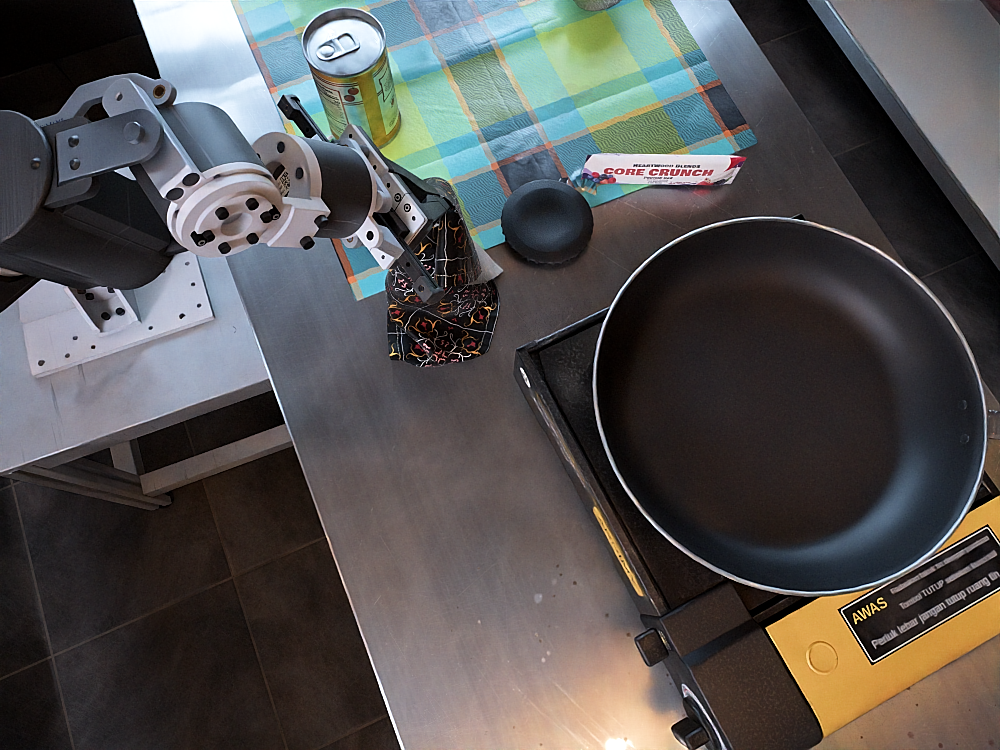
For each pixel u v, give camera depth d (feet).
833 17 4.984
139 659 4.270
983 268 5.111
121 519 4.516
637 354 1.707
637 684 1.839
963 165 4.593
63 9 4.877
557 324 2.138
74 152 1.041
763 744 1.510
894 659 1.564
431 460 2.009
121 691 4.217
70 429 3.115
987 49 4.870
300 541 4.486
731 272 1.757
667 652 1.638
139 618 4.340
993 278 5.088
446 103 2.367
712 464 1.630
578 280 2.182
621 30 2.466
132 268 1.274
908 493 1.586
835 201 2.275
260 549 4.469
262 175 1.131
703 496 1.608
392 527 1.952
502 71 2.409
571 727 1.807
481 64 2.412
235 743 4.139
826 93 5.553
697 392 1.682
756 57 2.441
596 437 1.756
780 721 1.524
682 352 1.712
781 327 1.734
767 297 1.758
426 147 2.312
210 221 1.083
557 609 1.892
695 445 1.643
